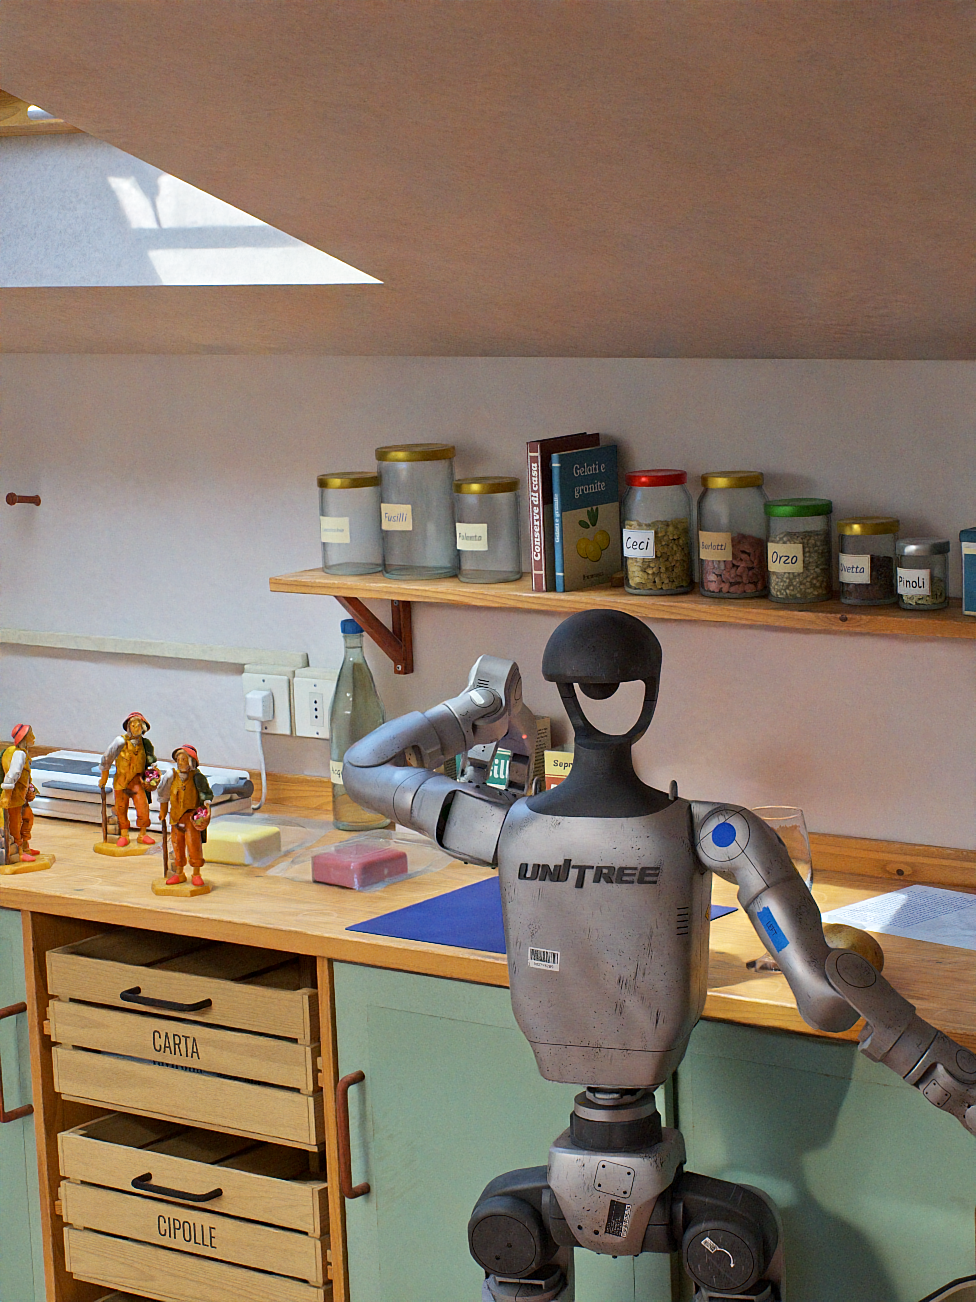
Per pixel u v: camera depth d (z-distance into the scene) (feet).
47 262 13.728
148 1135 13.756
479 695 11.223
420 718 11.149
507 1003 11.744
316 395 14.146
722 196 10.549
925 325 11.732
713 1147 11.360
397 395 13.864
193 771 12.840
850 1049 10.941
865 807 12.717
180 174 11.490
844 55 8.960
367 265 12.331
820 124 9.612
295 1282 12.627
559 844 10.325
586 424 13.270
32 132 13.904
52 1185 13.421
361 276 12.639
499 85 9.792
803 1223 11.170
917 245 10.713
